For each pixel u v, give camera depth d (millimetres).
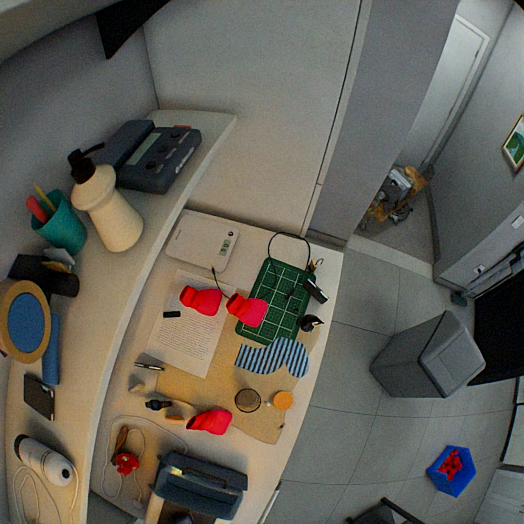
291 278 801
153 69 402
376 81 687
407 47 452
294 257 834
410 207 2100
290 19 246
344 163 1193
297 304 768
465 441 1115
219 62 376
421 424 1291
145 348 701
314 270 790
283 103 446
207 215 896
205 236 840
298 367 691
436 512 775
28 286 196
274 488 526
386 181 1541
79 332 285
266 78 396
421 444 1210
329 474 1195
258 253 838
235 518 465
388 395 1425
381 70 624
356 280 1777
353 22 210
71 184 356
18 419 199
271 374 685
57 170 303
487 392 1291
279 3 213
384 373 1326
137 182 348
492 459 877
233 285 792
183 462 496
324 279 805
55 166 294
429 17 259
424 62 471
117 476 498
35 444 163
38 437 197
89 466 210
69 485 169
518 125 519
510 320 1055
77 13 85
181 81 436
